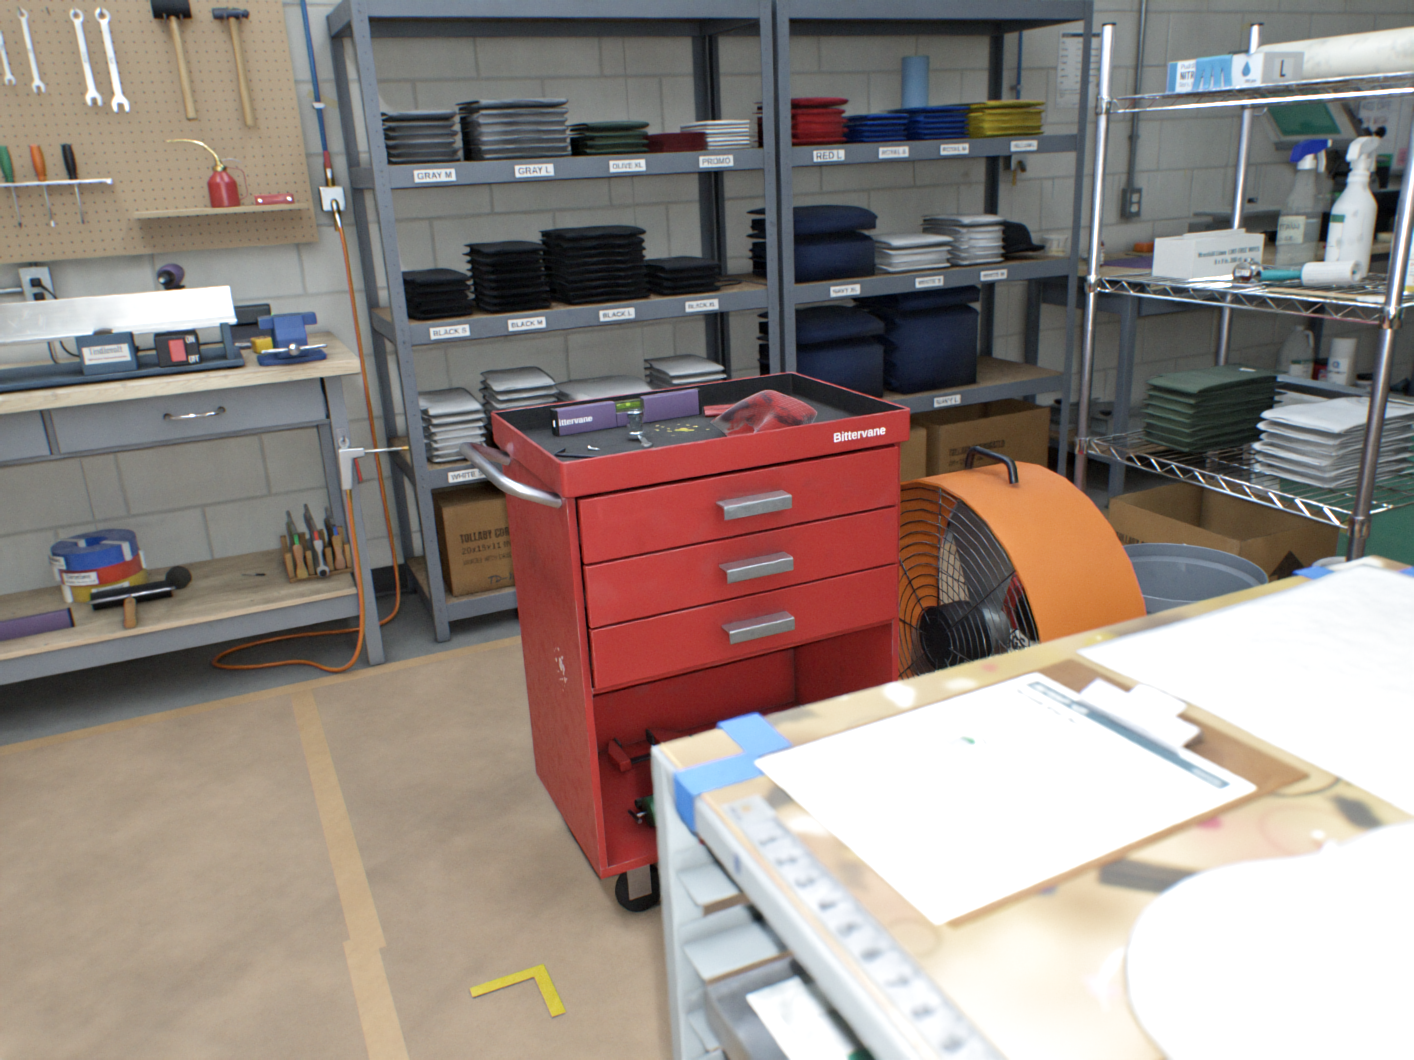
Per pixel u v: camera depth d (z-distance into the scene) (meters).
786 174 3.443
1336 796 0.769
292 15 3.207
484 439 3.324
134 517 3.403
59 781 2.709
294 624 3.143
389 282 3.044
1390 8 4.973
